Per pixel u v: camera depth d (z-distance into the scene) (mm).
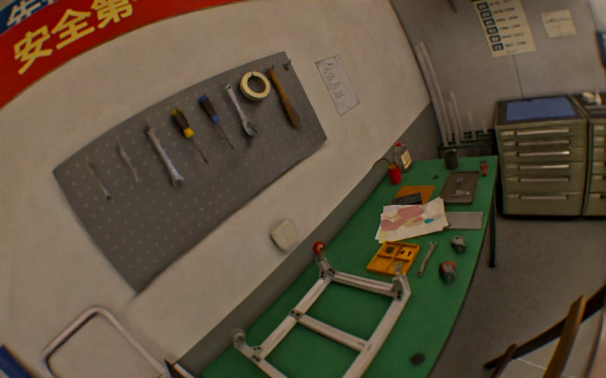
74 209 518
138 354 612
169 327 702
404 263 837
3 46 270
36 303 401
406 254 870
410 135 1762
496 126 1326
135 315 631
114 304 590
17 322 328
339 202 1236
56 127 482
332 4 1247
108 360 535
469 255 707
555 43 972
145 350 632
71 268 509
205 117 791
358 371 534
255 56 932
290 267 1041
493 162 1044
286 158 1007
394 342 591
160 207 697
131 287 635
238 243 891
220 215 828
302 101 1063
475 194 937
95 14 502
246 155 893
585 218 1045
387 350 579
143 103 669
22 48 336
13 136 375
